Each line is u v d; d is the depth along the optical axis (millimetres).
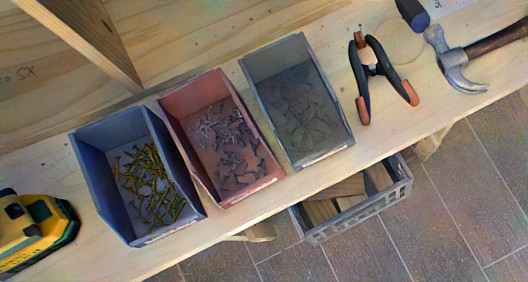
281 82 742
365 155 716
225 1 758
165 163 637
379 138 722
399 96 737
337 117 727
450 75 717
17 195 655
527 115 1284
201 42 742
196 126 718
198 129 725
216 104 734
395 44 758
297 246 1209
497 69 746
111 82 728
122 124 675
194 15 753
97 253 687
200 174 666
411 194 1237
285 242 1212
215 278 1193
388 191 1065
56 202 670
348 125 678
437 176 1247
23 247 636
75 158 720
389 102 735
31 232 620
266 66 713
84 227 695
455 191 1237
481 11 769
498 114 1286
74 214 692
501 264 1192
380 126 726
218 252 1208
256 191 701
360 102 712
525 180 1242
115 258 685
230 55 745
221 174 708
